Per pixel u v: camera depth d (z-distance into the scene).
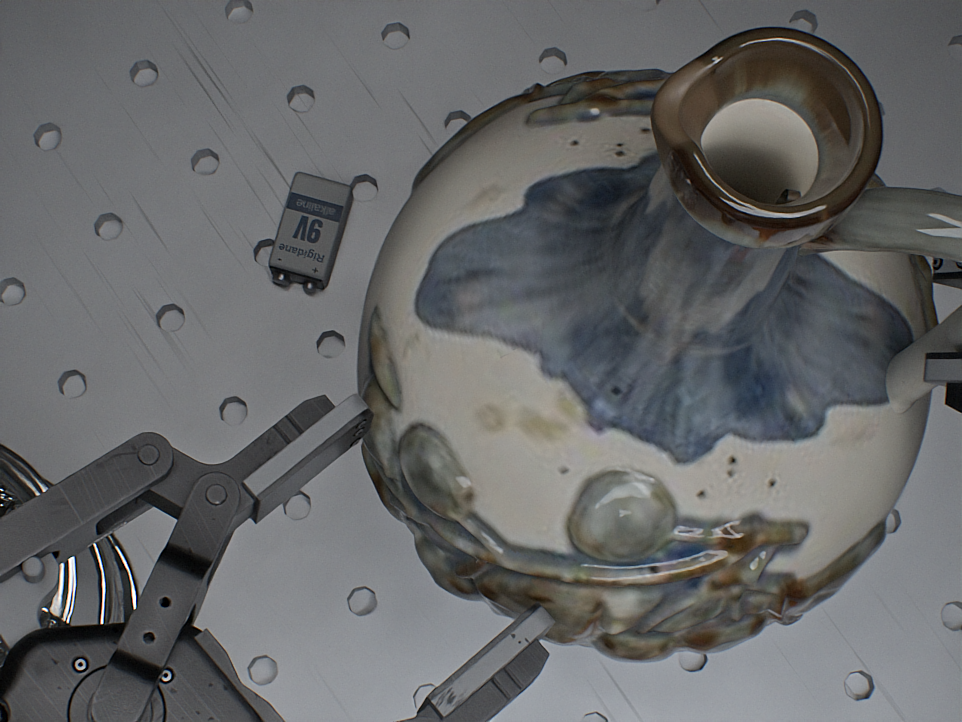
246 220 1.021
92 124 1.030
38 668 0.542
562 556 0.591
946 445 1.000
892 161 1.024
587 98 0.611
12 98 1.033
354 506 0.997
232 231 1.020
